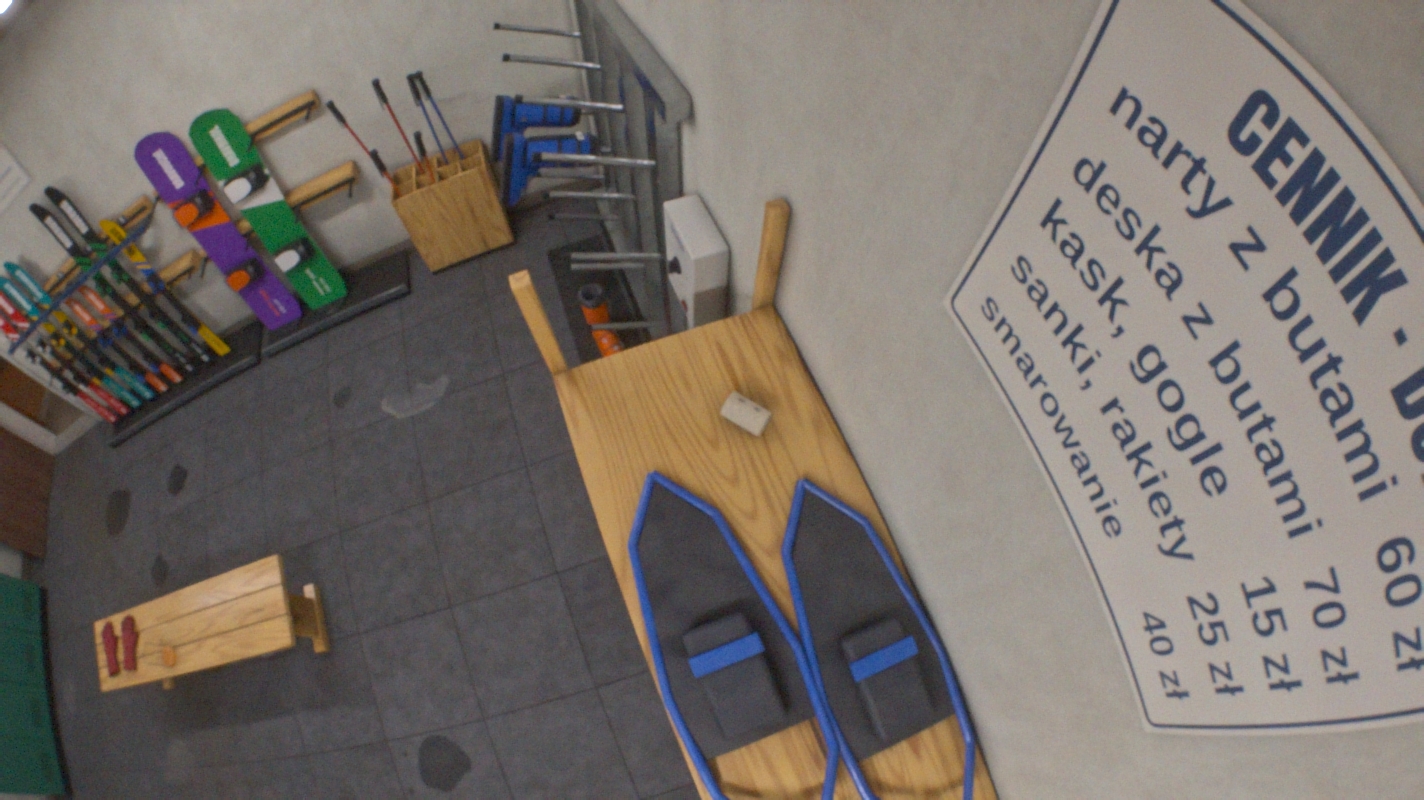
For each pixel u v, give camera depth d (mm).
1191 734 289
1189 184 214
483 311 2690
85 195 1343
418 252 2877
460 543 2224
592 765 1872
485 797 1800
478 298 2724
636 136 1502
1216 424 250
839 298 777
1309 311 159
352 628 2061
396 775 1812
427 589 2143
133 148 1374
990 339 475
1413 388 96
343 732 1870
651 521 868
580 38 1644
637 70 1110
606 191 2418
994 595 607
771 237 856
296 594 2109
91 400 2155
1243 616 240
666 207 1233
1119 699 396
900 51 422
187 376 2567
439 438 2416
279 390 2540
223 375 2522
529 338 2617
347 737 1863
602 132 2072
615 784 1842
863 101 519
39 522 2072
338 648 2022
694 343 1012
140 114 1273
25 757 1097
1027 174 347
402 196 2263
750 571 833
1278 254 170
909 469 745
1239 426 231
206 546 2180
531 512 2279
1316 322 156
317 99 1782
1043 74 289
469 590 2145
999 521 561
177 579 2096
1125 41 205
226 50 1328
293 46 1509
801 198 766
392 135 2178
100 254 1590
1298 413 182
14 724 1134
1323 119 105
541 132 2552
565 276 2758
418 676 1993
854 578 827
